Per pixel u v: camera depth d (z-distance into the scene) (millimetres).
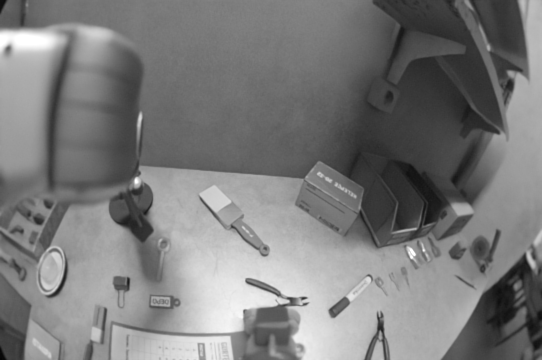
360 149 545
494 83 173
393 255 416
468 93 419
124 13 185
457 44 174
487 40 269
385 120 493
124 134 68
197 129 404
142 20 214
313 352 223
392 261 400
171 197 374
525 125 307
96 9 139
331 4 282
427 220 522
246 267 314
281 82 381
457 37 183
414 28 290
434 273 389
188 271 272
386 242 418
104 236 239
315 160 537
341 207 397
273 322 124
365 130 503
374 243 435
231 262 312
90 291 156
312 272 339
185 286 251
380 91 380
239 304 260
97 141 50
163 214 335
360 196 431
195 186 421
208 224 357
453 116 530
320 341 239
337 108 445
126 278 201
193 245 312
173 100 345
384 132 521
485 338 696
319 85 400
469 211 498
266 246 347
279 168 529
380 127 506
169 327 192
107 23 177
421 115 502
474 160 660
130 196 164
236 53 322
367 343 241
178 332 191
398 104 464
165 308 209
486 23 213
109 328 138
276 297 286
